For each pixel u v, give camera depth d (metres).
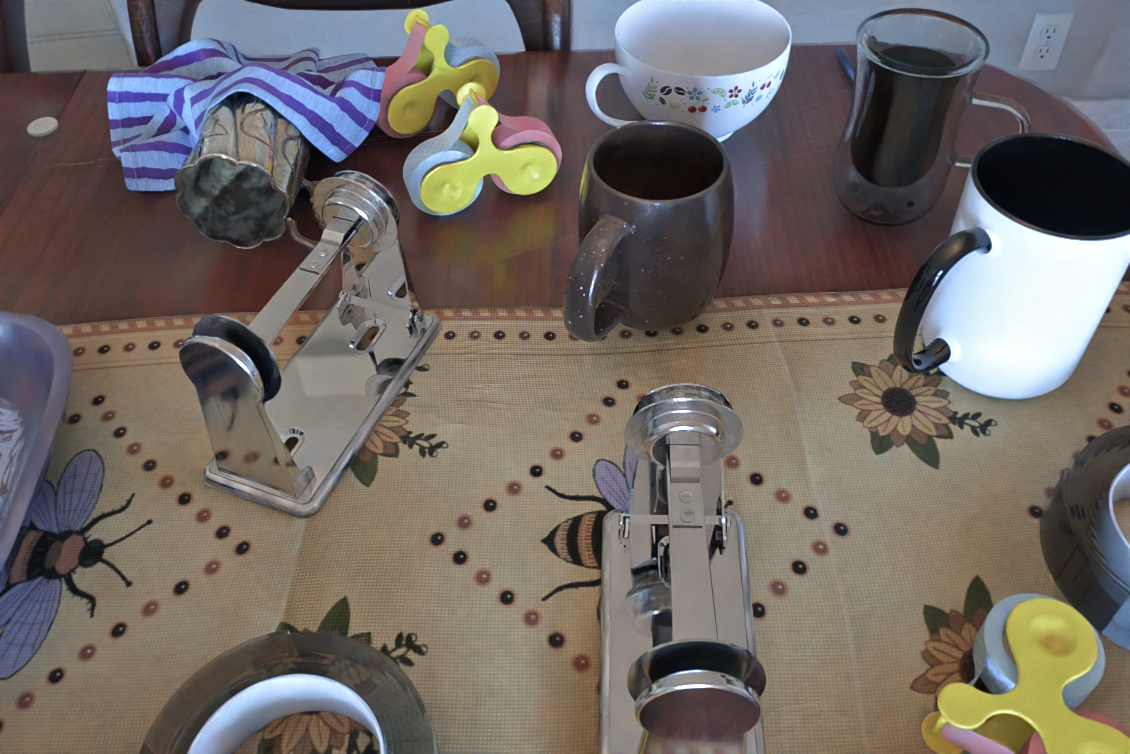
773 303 0.597
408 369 0.563
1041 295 0.477
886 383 0.553
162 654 0.454
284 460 0.485
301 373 0.560
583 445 0.530
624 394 0.553
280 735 0.427
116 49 1.993
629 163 0.574
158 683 0.444
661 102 0.661
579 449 0.528
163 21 0.841
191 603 0.471
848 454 0.521
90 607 0.471
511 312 0.598
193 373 0.459
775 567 0.476
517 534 0.493
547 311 0.598
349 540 0.493
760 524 0.493
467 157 0.639
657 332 0.584
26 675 0.448
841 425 0.534
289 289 0.494
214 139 0.608
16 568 0.487
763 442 0.528
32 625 0.465
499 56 0.803
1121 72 1.823
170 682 0.444
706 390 0.417
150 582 0.480
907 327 0.494
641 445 0.431
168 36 0.846
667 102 0.658
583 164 0.701
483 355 0.576
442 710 0.433
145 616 0.467
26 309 0.616
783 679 0.438
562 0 0.809
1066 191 0.521
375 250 0.547
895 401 0.544
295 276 0.501
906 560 0.477
